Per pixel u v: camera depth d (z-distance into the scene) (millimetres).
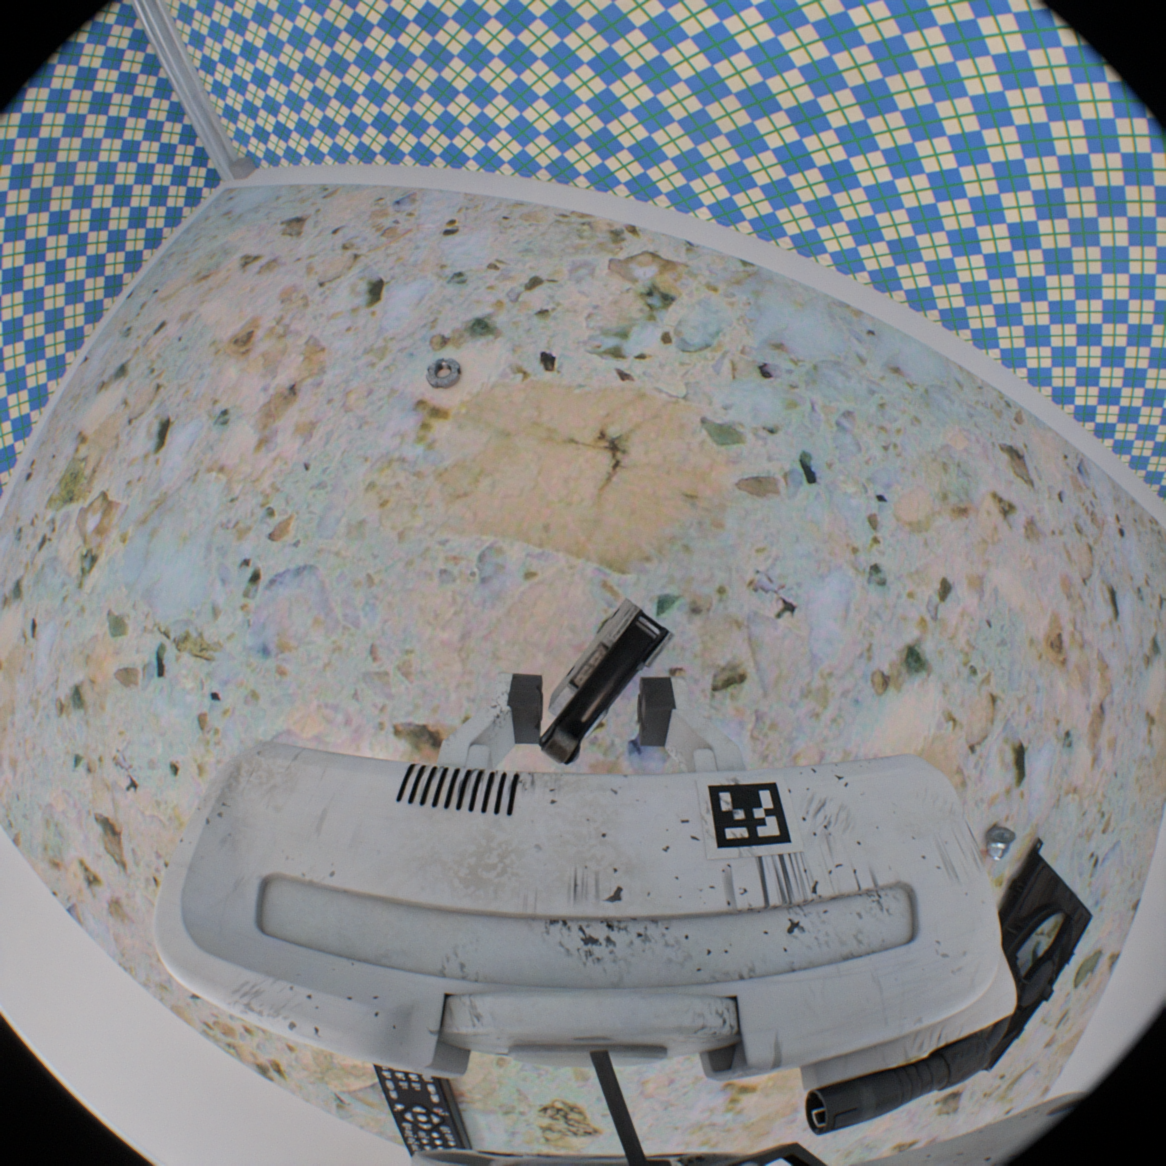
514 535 342
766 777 112
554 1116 226
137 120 291
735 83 277
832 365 388
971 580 339
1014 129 184
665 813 104
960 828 90
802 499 353
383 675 316
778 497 353
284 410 369
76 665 306
